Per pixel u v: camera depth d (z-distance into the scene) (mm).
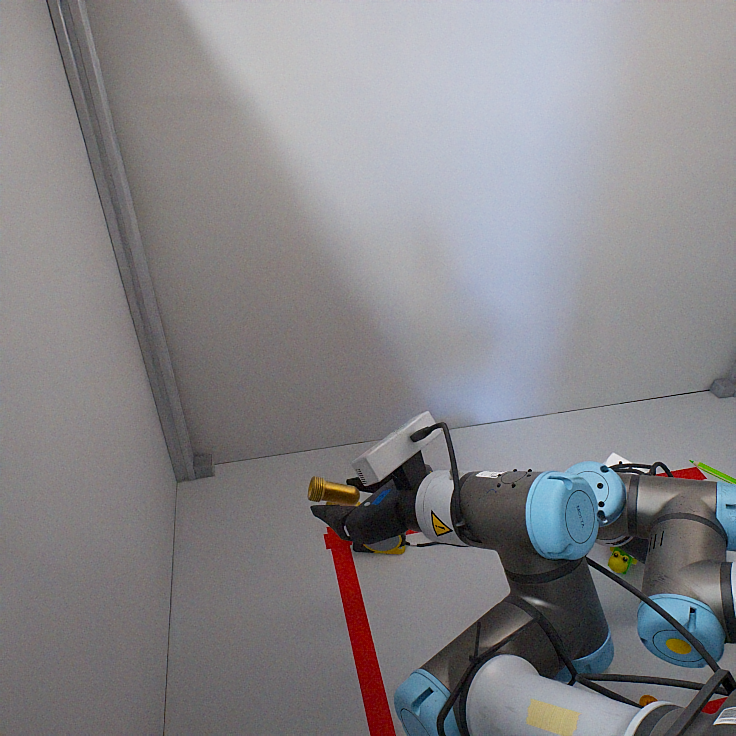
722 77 786
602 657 452
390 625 760
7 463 361
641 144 817
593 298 956
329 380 940
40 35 536
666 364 1081
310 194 761
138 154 691
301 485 953
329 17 651
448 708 375
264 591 800
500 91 736
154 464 800
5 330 382
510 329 957
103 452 568
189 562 837
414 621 764
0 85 426
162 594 745
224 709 678
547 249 884
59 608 412
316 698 688
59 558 424
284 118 701
